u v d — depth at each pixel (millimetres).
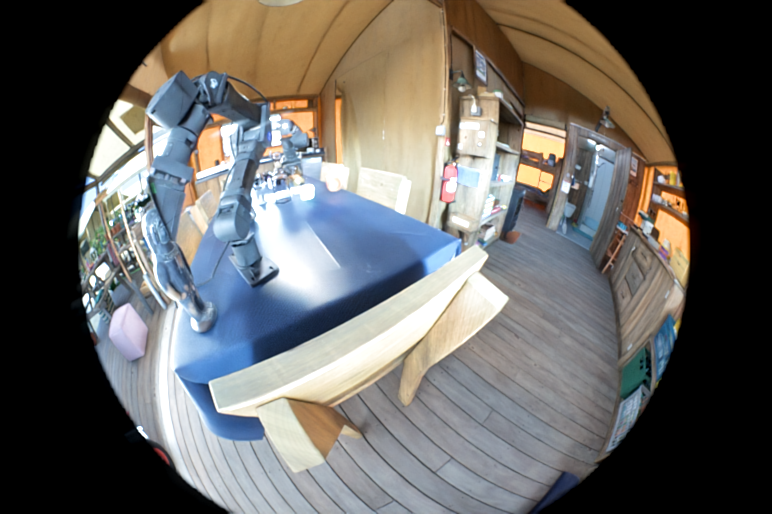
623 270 892
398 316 168
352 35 1300
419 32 875
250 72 1310
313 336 289
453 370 839
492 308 218
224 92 172
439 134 1230
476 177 1247
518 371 756
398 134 1650
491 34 922
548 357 772
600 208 2565
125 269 438
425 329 309
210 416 144
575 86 1001
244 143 331
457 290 256
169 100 58
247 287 313
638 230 648
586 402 361
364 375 257
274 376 105
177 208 148
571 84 1051
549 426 381
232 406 73
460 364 867
